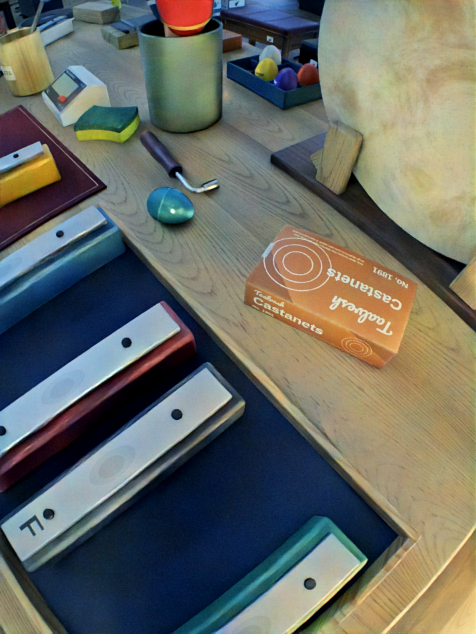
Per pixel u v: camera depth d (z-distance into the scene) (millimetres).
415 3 210
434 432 300
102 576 230
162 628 215
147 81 428
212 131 494
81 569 231
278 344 336
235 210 414
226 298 357
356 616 228
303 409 308
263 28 1699
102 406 264
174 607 223
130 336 270
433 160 303
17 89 549
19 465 238
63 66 633
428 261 372
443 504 269
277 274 324
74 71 499
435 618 840
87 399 256
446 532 258
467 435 298
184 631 194
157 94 435
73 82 488
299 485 270
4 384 297
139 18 683
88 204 415
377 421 304
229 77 582
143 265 363
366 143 354
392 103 297
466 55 212
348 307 310
